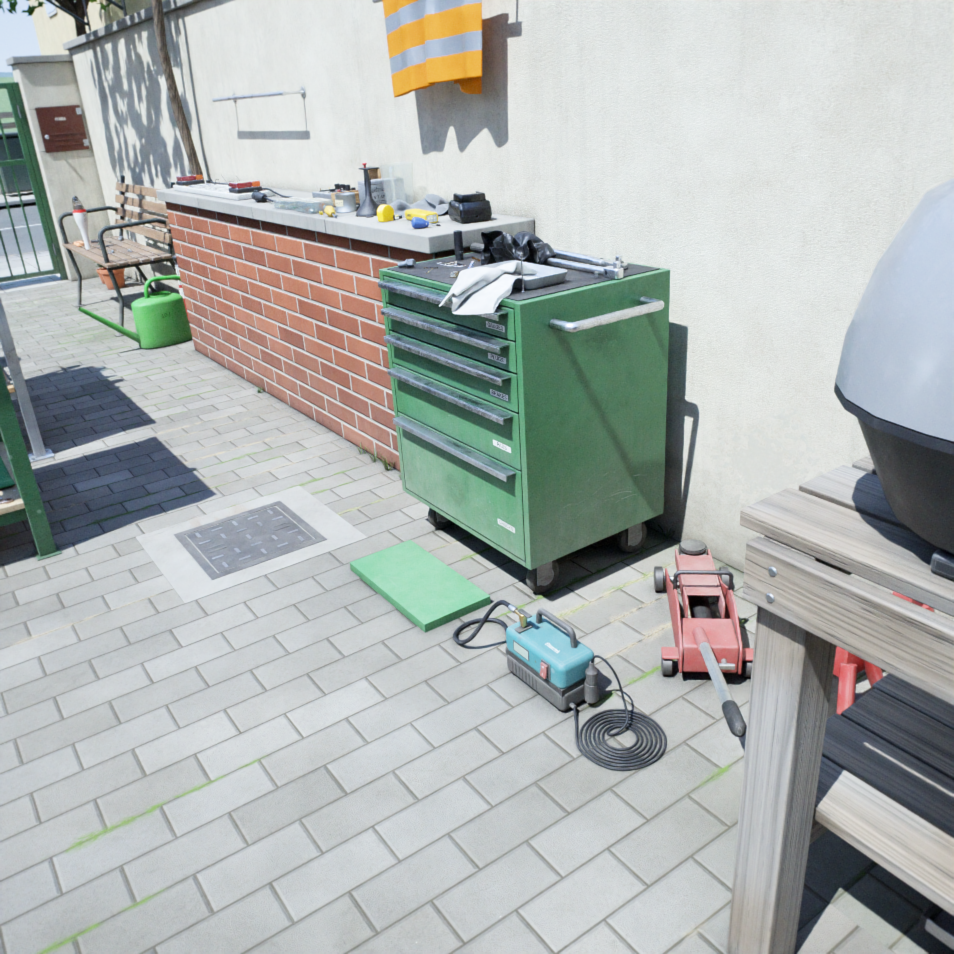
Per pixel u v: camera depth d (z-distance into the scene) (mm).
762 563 975
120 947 1365
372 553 2497
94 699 1953
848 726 1292
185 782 1693
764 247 1929
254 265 3608
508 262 2128
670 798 1577
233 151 4367
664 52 2000
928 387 739
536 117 2426
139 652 2113
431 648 2051
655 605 2157
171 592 2367
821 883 1390
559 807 1574
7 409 2422
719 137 1943
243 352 4051
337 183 3345
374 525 2659
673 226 2129
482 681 1925
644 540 2407
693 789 1593
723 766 1641
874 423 797
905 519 867
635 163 2172
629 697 1843
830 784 1190
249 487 2984
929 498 805
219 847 1539
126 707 1920
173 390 4076
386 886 1440
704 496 2309
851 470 1088
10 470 2760
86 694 1972
